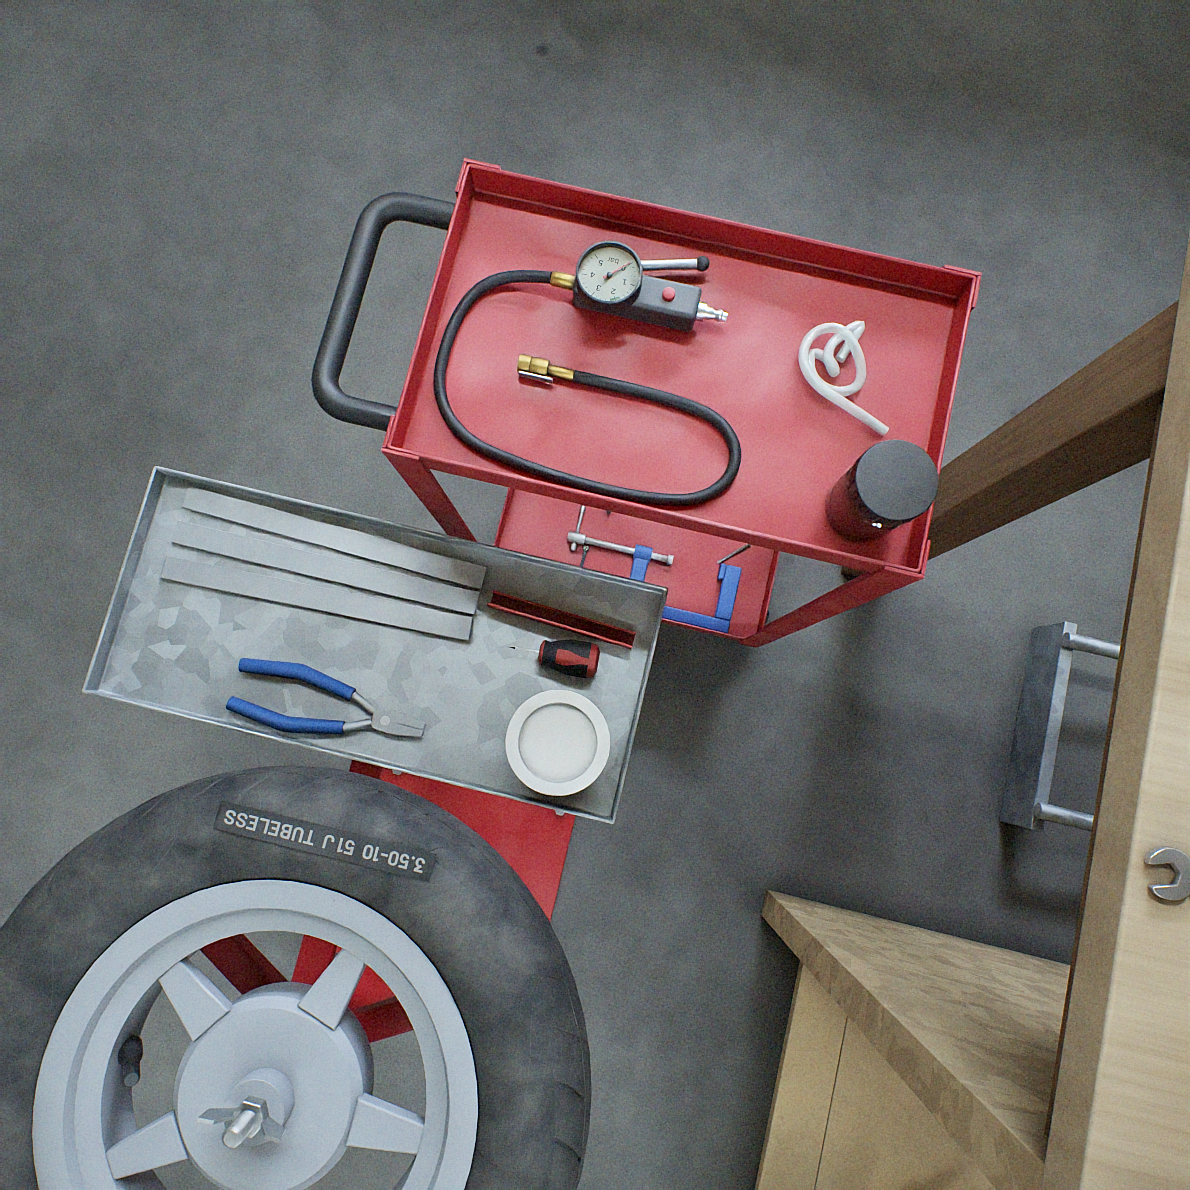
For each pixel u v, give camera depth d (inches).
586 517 51.49
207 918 22.07
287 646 31.94
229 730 55.03
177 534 32.29
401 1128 21.79
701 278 27.81
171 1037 52.47
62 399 58.11
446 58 61.60
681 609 50.71
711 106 61.04
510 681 31.74
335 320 27.20
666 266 27.17
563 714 29.35
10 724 55.10
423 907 21.53
